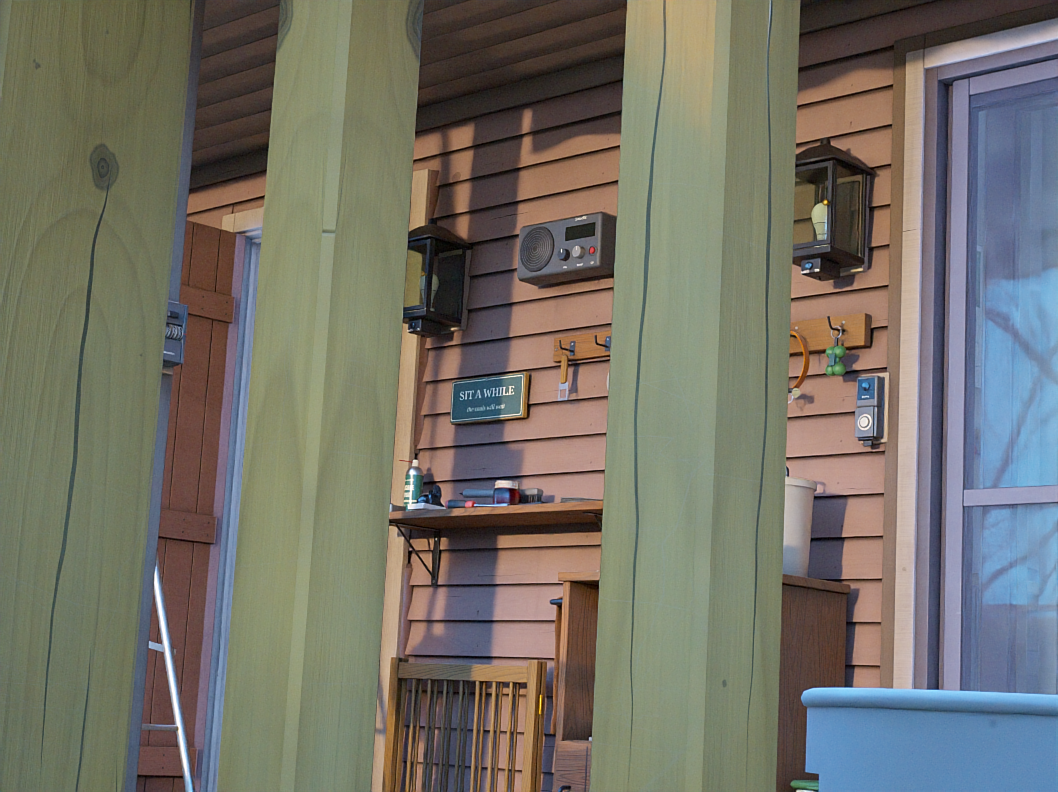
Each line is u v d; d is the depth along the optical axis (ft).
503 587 17.366
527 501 16.903
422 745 17.728
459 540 17.819
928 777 2.269
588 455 16.873
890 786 2.306
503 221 18.134
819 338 15.188
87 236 2.311
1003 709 2.227
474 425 17.955
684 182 1.674
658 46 1.723
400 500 18.335
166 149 2.409
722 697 1.595
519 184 18.066
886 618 14.415
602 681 1.645
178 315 13.500
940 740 2.267
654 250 1.685
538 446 17.344
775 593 1.662
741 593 1.626
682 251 1.662
